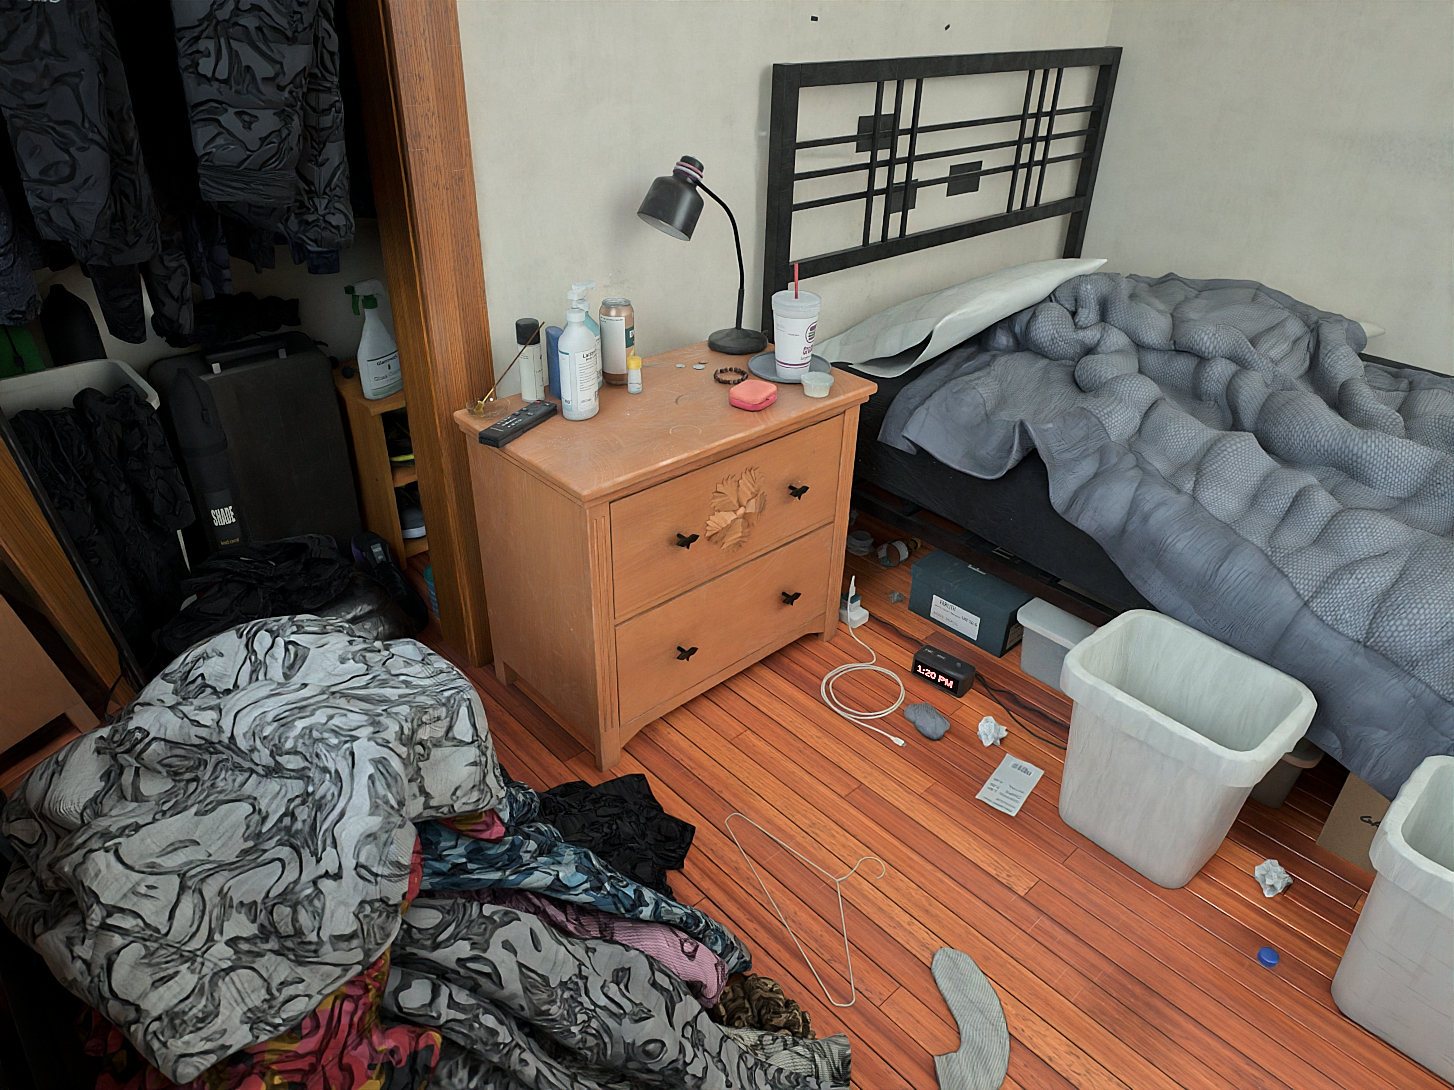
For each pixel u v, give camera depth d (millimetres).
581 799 1745
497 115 1677
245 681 1061
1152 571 1761
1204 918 1616
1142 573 1775
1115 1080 1374
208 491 1935
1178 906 1636
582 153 1821
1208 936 1585
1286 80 2570
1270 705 1627
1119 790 1649
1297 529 1676
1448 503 1681
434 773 980
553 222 1838
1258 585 1616
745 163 2105
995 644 2205
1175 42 2738
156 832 915
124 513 1754
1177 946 1568
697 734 1970
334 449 2302
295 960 860
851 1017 1448
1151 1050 1414
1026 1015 1458
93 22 1039
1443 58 2312
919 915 1608
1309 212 2636
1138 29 2799
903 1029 1435
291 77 1210
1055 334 2283
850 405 1926
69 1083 919
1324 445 1822
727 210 1933
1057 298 2401
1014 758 1930
